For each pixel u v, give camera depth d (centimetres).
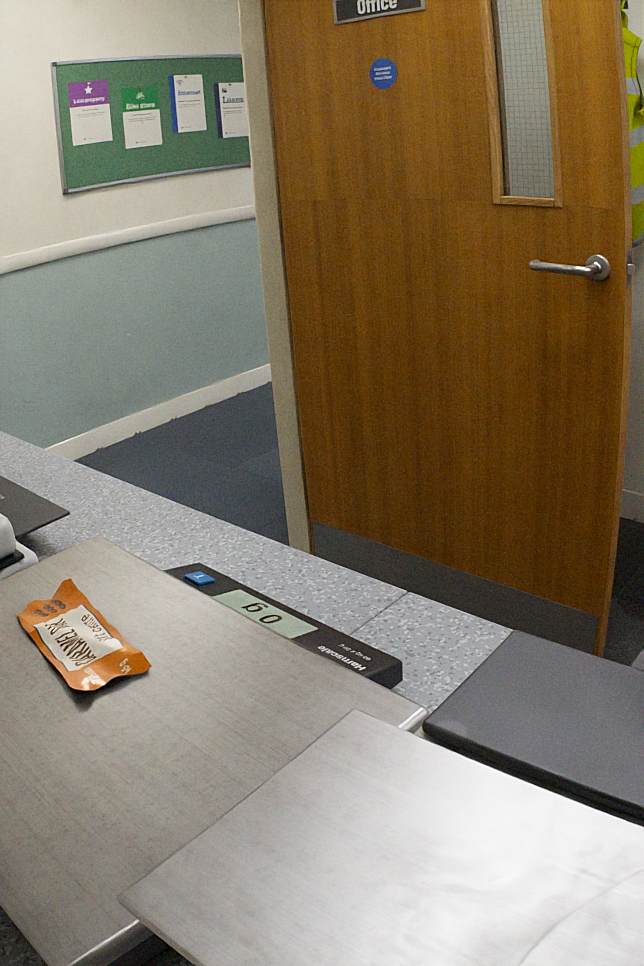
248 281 405.4
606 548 166.3
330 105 170.5
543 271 145.0
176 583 56.6
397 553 211.3
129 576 57.9
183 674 46.6
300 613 57.1
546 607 183.4
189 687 45.4
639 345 235.3
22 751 40.3
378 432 200.1
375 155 168.3
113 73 308.6
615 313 145.2
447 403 182.0
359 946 17.9
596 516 165.3
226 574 68.3
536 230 149.7
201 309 386.8
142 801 36.9
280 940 18.2
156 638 50.3
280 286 209.7
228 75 356.1
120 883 31.9
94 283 336.2
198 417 388.5
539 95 222.8
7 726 42.3
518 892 19.0
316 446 217.5
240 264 398.3
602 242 141.1
